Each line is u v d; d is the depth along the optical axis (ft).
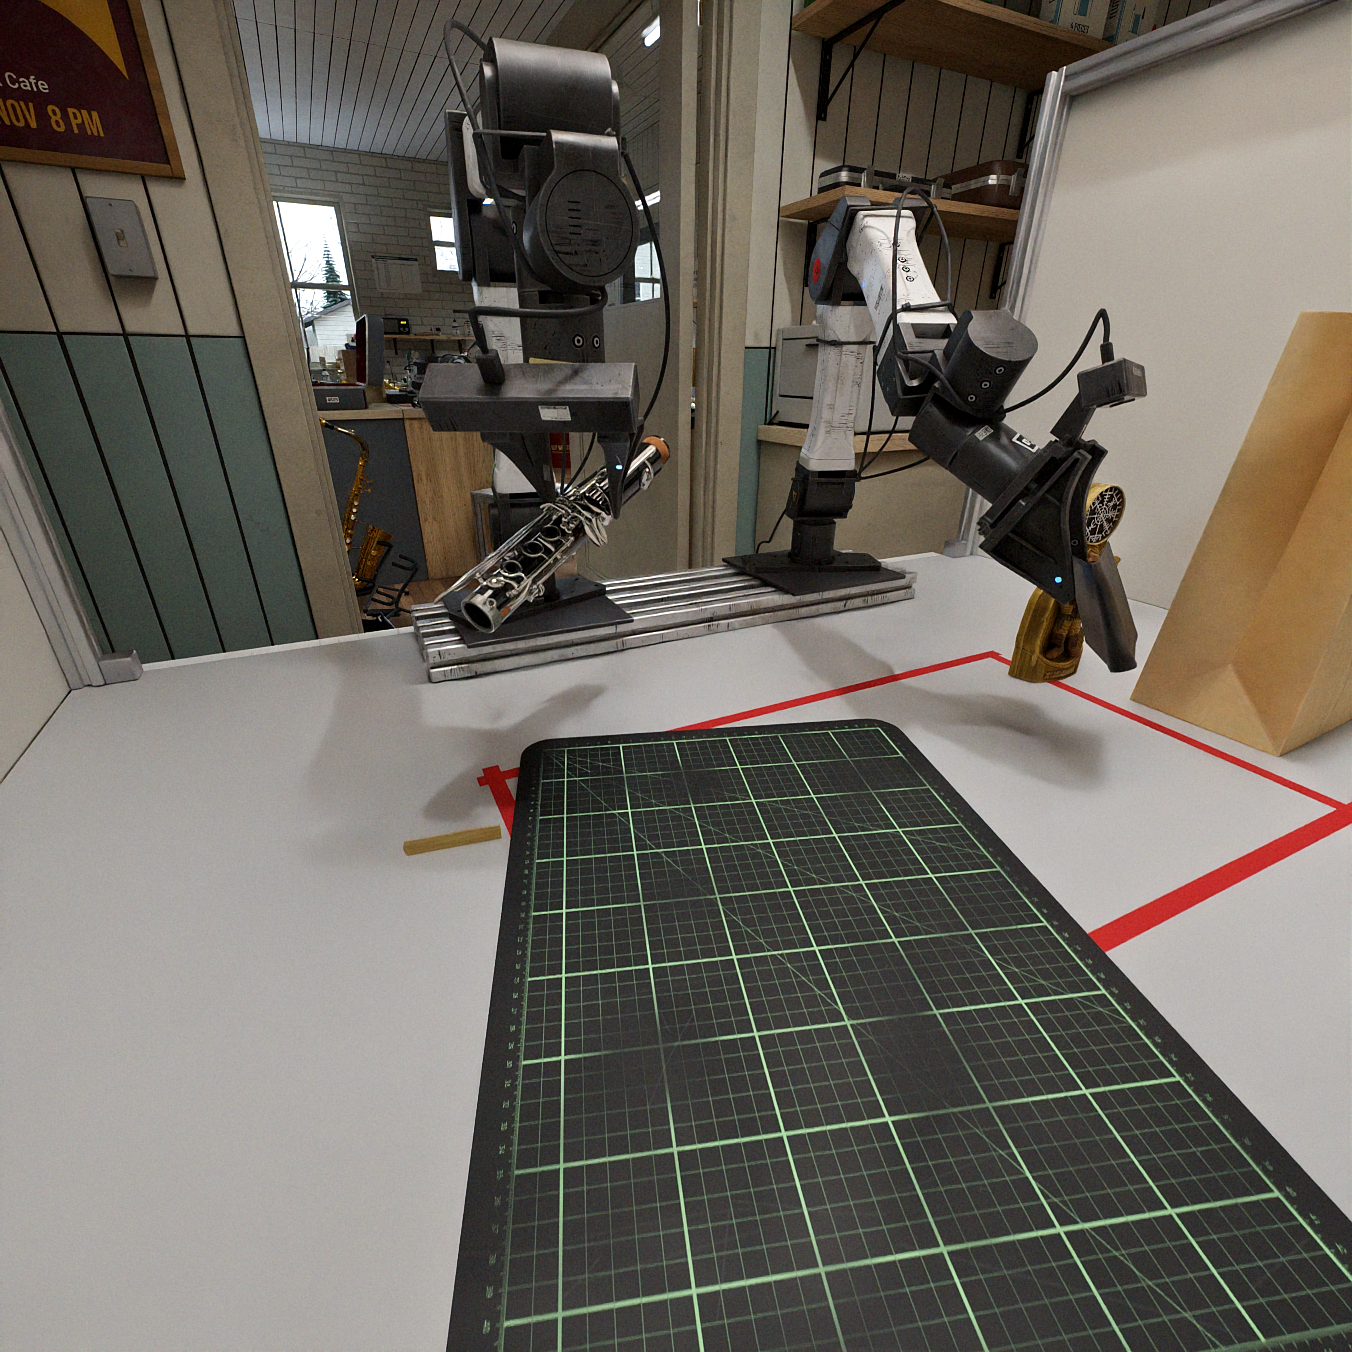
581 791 1.772
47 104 3.593
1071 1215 0.892
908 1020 1.155
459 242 1.957
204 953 1.295
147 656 4.794
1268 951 1.311
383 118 17.048
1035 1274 0.834
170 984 1.231
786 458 6.057
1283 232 2.561
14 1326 0.796
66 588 2.224
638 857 1.535
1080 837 1.625
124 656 2.388
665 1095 1.034
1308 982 1.245
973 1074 1.068
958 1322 0.792
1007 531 1.812
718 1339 0.777
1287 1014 1.184
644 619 2.673
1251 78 2.566
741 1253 0.851
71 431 4.151
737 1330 0.784
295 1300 0.817
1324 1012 1.188
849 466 2.923
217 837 1.613
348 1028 1.150
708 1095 1.035
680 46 5.160
